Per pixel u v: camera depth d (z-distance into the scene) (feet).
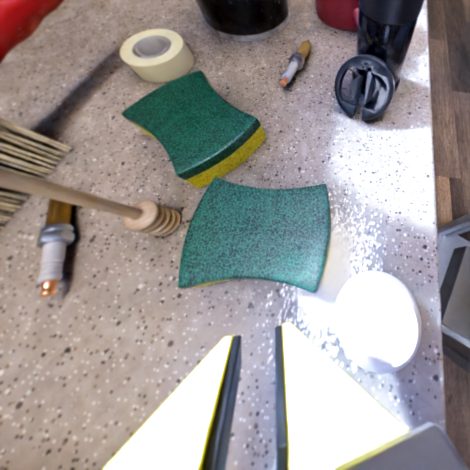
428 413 0.420
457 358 1.457
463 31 5.903
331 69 0.791
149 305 0.463
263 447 0.387
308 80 0.762
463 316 2.373
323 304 0.484
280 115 0.691
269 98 0.717
